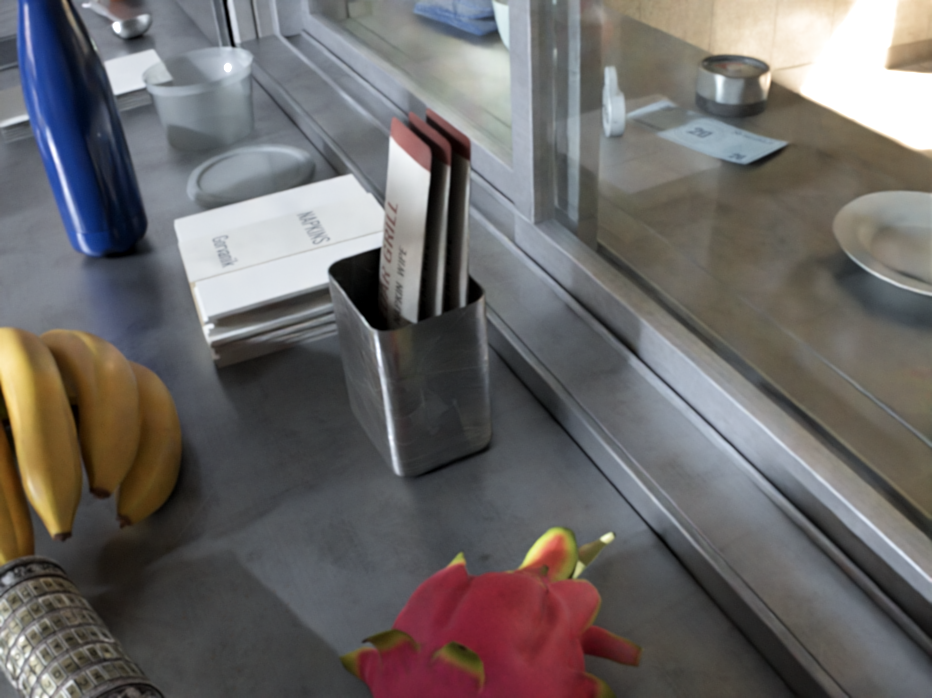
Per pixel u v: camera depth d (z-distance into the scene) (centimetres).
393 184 45.5
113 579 45.8
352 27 110.7
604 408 51.2
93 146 65.6
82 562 46.8
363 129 84.4
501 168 70.3
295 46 106.1
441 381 47.5
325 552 46.8
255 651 42.0
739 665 40.0
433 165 43.5
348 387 53.5
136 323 64.7
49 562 41.6
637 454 48.1
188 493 50.7
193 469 52.3
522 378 56.8
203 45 116.9
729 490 45.7
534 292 60.9
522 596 34.4
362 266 50.8
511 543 46.7
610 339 55.5
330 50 102.4
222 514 49.3
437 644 32.4
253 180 82.3
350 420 55.0
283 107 94.9
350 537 47.6
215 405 56.8
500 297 60.6
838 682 36.4
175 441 50.8
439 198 43.6
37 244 75.5
